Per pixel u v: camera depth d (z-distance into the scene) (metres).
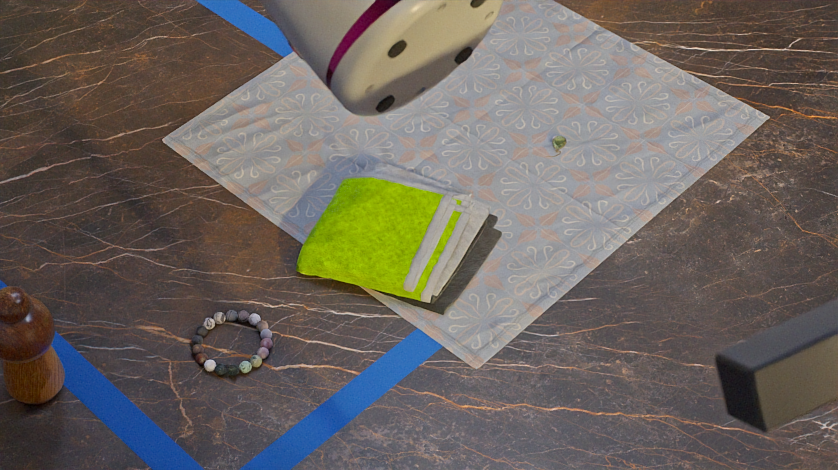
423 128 1.538
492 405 1.322
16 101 1.576
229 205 1.478
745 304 1.388
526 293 1.400
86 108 1.567
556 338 1.367
